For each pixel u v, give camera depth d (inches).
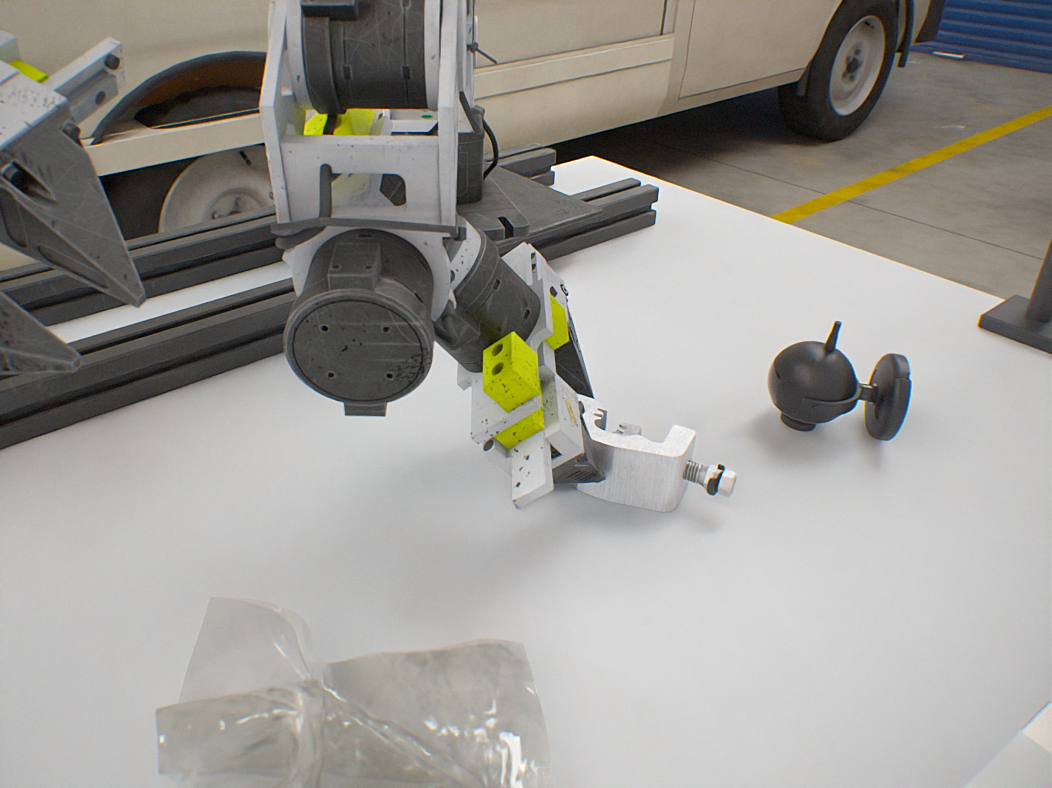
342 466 21.01
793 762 14.18
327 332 13.57
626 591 17.46
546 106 100.41
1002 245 109.79
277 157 13.74
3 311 10.46
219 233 29.71
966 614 16.93
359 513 19.52
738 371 24.84
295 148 13.72
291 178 14.06
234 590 17.48
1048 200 123.86
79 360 10.79
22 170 11.34
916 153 143.13
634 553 18.40
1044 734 12.98
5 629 16.60
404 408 23.20
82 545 18.61
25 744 14.46
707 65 116.52
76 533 18.94
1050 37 191.85
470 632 16.54
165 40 70.22
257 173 82.53
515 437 16.91
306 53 13.87
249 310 24.73
